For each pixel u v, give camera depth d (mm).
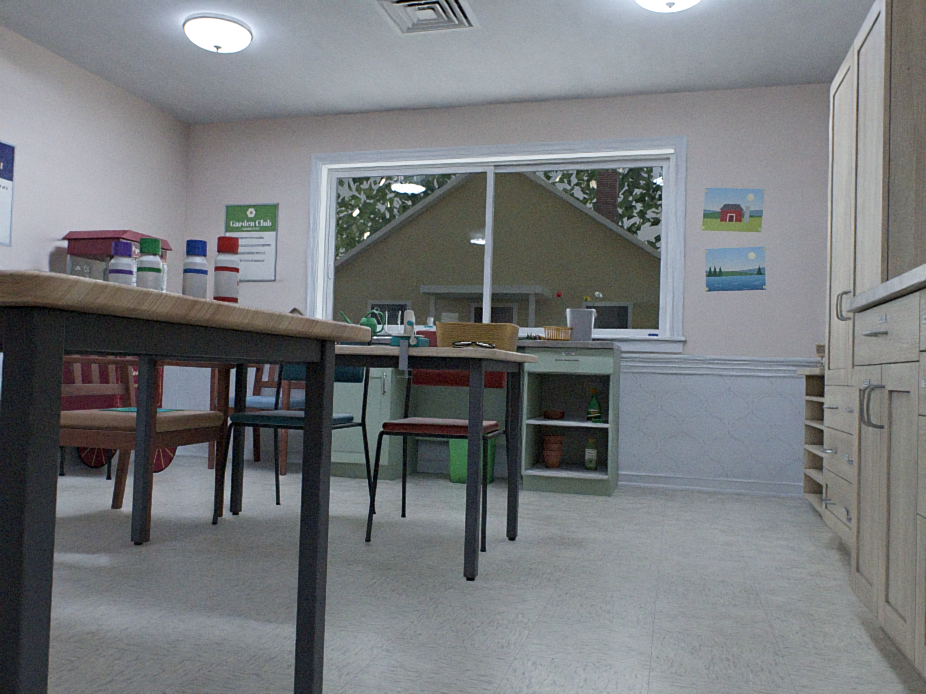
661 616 2170
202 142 5719
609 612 2191
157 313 844
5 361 759
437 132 5225
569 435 4871
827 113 4571
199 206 5705
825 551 3087
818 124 4582
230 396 5042
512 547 2977
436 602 2233
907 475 1673
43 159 4449
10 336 758
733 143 4708
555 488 4417
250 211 5584
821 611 2267
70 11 3963
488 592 2352
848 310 2139
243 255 5586
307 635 1365
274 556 2714
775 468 4573
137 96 5196
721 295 4694
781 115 4639
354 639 1904
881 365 1879
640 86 4729
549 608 2210
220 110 5426
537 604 2245
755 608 2276
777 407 4582
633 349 4807
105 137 4923
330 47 4303
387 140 5321
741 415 4635
